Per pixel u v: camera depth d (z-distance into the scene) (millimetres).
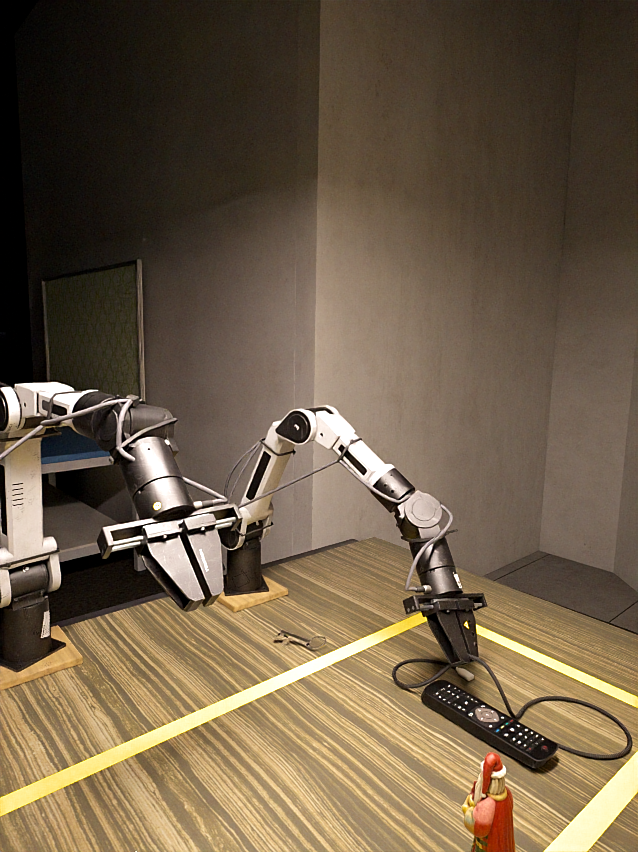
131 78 3105
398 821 624
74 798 648
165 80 2837
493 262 2881
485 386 2970
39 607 894
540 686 873
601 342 3200
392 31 2238
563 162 3212
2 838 595
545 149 3072
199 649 962
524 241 3046
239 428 2606
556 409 3426
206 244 2683
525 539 3456
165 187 2928
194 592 548
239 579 1142
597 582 3121
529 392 3274
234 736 753
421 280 2533
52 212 4218
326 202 2124
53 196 4174
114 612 1087
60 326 3829
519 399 3211
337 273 2203
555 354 3402
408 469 2635
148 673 891
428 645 986
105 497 3910
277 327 2335
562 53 3067
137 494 596
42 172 4308
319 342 2185
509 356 3087
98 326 3367
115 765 699
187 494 606
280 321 2317
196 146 2676
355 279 2269
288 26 2132
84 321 3517
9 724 769
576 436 3350
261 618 1073
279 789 665
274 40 2198
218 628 1033
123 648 962
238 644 980
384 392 2463
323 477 2286
